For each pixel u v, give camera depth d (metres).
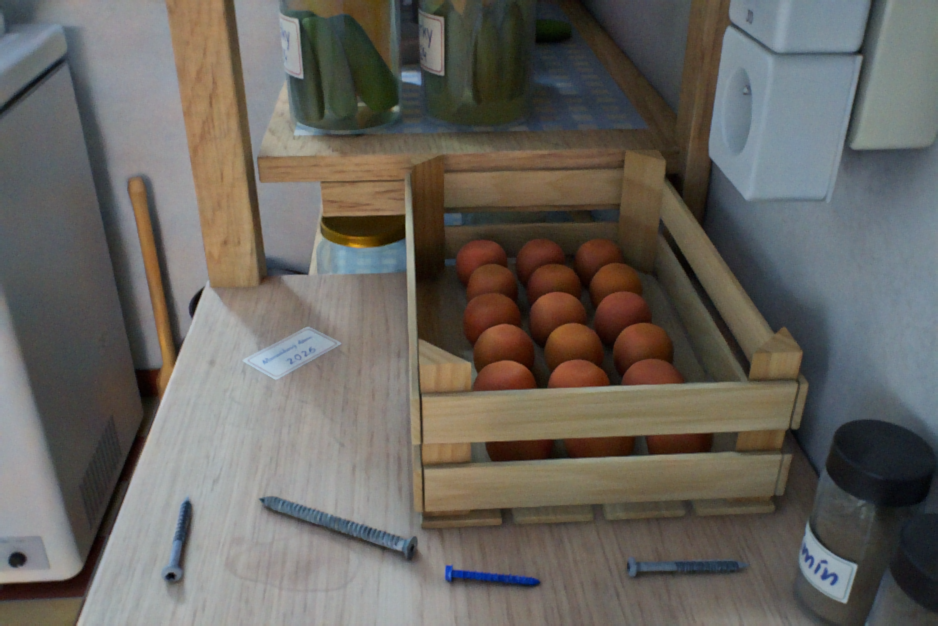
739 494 0.491
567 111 0.789
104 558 0.470
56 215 1.504
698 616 0.438
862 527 0.405
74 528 1.539
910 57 0.385
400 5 1.163
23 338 1.361
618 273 0.658
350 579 0.457
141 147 1.782
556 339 0.583
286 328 0.667
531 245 0.696
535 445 0.502
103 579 0.457
